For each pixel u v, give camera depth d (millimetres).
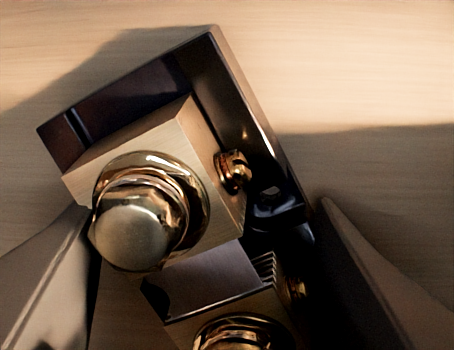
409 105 124
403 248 141
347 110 126
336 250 105
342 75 123
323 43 120
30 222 148
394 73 122
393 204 135
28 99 132
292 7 118
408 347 71
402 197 134
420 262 142
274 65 124
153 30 123
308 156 132
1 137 138
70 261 88
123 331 161
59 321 83
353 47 120
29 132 136
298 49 122
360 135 129
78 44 125
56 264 81
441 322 76
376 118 127
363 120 127
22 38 126
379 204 136
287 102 127
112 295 156
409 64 120
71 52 126
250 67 124
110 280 153
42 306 73
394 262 143
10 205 146
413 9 115
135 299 155
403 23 117
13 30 125
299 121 129
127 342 163
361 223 138
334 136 129
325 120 128
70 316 90
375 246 141
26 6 122
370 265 92
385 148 129
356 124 128
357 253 97
